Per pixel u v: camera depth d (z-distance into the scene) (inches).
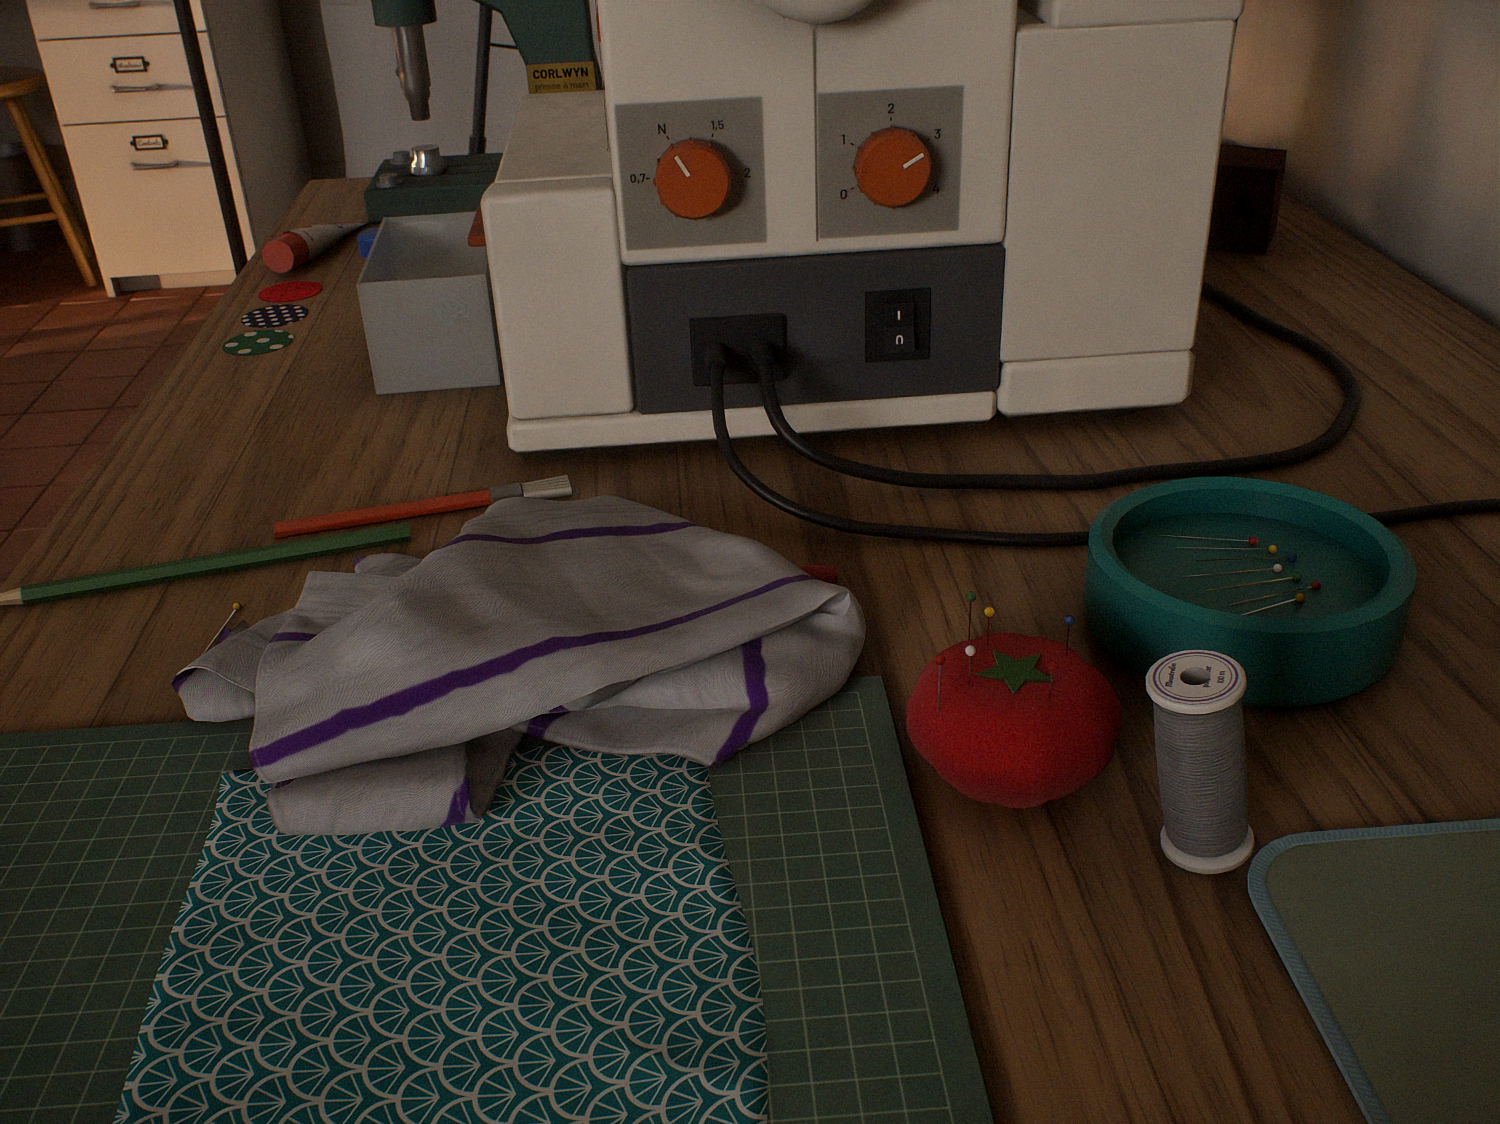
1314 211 37.60
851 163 22.07
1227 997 13.48
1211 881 14.86
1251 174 32.03
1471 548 20.68
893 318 23.25
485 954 14.16
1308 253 32.75
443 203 37.67
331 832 15.52
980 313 23.50
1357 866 14.81
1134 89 21.88
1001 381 24.32
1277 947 13.92
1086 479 22.64
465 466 24.45
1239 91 41.82
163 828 16.09
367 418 26.44
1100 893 14.77
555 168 23.16
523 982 13.81
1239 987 13.58
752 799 16.14
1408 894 14.42
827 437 24.92
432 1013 13.51
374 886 15.08
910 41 21.22
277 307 32.16
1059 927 14.36
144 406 27.37
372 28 137.76
